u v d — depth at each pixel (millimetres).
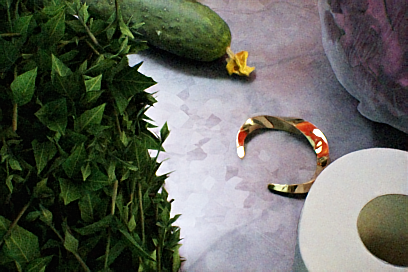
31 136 390
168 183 544
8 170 348
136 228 365
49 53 410
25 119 384
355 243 398
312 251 395
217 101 595
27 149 374
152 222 395
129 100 428
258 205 531
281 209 528
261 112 587
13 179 346
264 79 609
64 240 352
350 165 431
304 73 613
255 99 596
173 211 528
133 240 329
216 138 570
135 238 362
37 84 431
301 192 532
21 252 348
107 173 373
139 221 365
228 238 514
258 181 544
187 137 571
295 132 570
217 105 592
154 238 368
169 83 608
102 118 416
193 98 597
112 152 371
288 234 515
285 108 589
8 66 387
